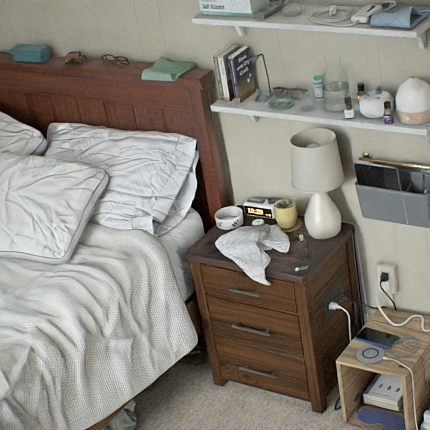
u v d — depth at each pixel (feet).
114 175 13.532
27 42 14.869
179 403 13.876
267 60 12.758
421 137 12.088
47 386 11.400
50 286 12.201
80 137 14.259
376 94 11.788
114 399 12.220
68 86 14.360
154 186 13.399
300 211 13.611
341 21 11.346
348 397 12.921
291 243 12.949
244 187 13.940
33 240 12.750
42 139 14.268
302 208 13.569
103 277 12.295
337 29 11.231
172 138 13.670
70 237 12.758
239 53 12.545
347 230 13.007
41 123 15.058
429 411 12.537
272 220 13.515
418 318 13.045
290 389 13.341
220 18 12.056
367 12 11.243
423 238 12.750
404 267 13.119
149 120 13.875
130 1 13.484
